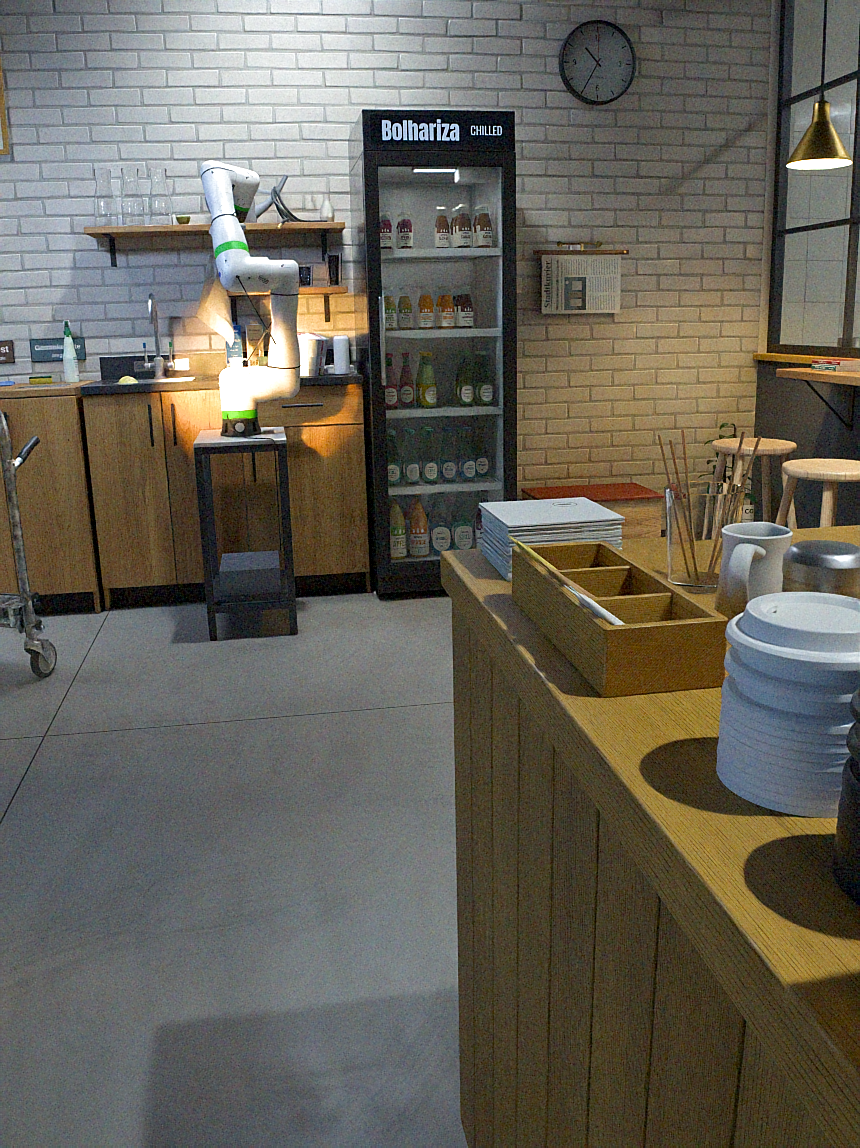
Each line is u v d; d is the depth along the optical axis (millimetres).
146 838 2214
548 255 4426
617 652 642
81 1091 1459
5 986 1704
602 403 4692
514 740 833
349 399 3964
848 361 3786
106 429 3828
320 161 4199
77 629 3784
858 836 407
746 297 4684
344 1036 1576
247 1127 1390
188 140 4087
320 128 4165
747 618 507
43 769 2573
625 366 4664
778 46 4406
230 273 3384
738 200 4556
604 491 4549
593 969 651
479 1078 1111
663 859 479
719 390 4778
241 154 4137
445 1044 1553
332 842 2185
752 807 498
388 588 4076
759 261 4650
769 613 516
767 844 463
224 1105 1432
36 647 3184
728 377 4768
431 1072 1493
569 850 686
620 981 591
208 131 4092
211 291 3757
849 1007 349
